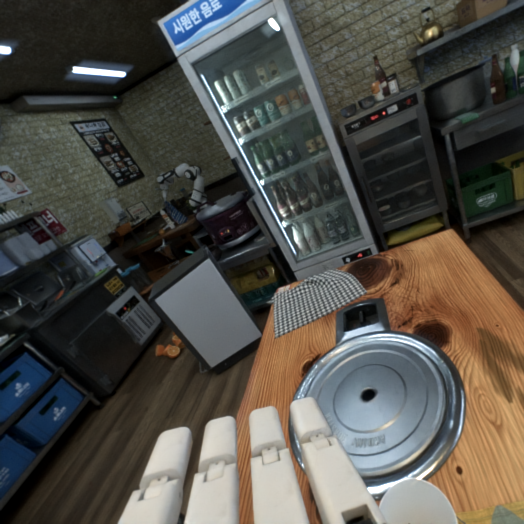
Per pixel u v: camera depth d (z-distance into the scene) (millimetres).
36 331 2109
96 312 2544
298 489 96
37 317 2161
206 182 5041
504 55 2089
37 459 1927
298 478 559
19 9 2001
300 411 141
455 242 988
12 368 1958
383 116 1848
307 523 83
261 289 2482
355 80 2201
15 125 3075
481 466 461
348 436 583
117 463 1822
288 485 96
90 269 2965
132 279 3006
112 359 2504
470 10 1808
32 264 2460
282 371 814
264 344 950
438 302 790
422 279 897
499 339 627
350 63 2154
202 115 4525
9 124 3024
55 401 2226
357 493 90
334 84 2222
